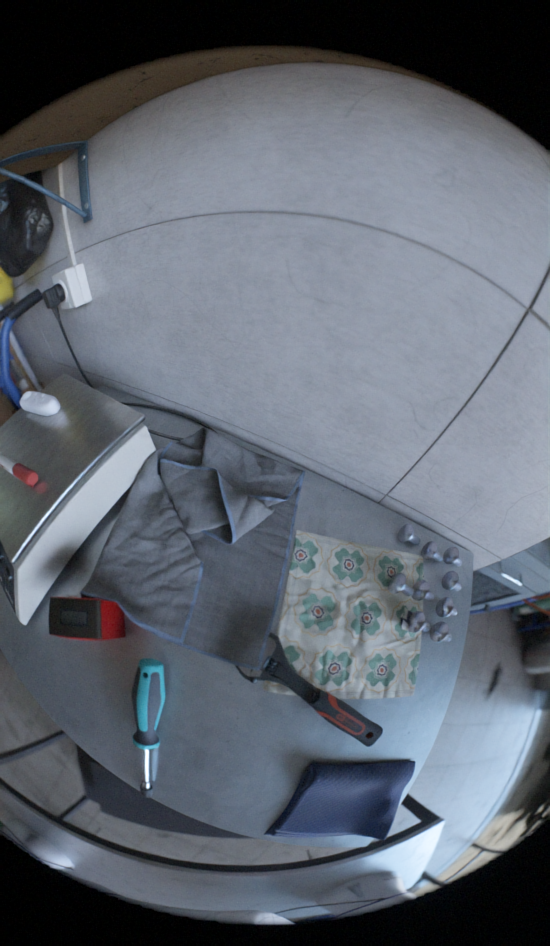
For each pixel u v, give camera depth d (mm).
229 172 80
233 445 340
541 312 61
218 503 294
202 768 125
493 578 511
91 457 212
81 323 305
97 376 435
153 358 314
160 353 299
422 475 253
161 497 287
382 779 104
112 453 241
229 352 253
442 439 203
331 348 196
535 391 105
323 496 327
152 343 288
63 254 174
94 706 143
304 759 139
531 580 406
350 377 211
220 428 381
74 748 398
